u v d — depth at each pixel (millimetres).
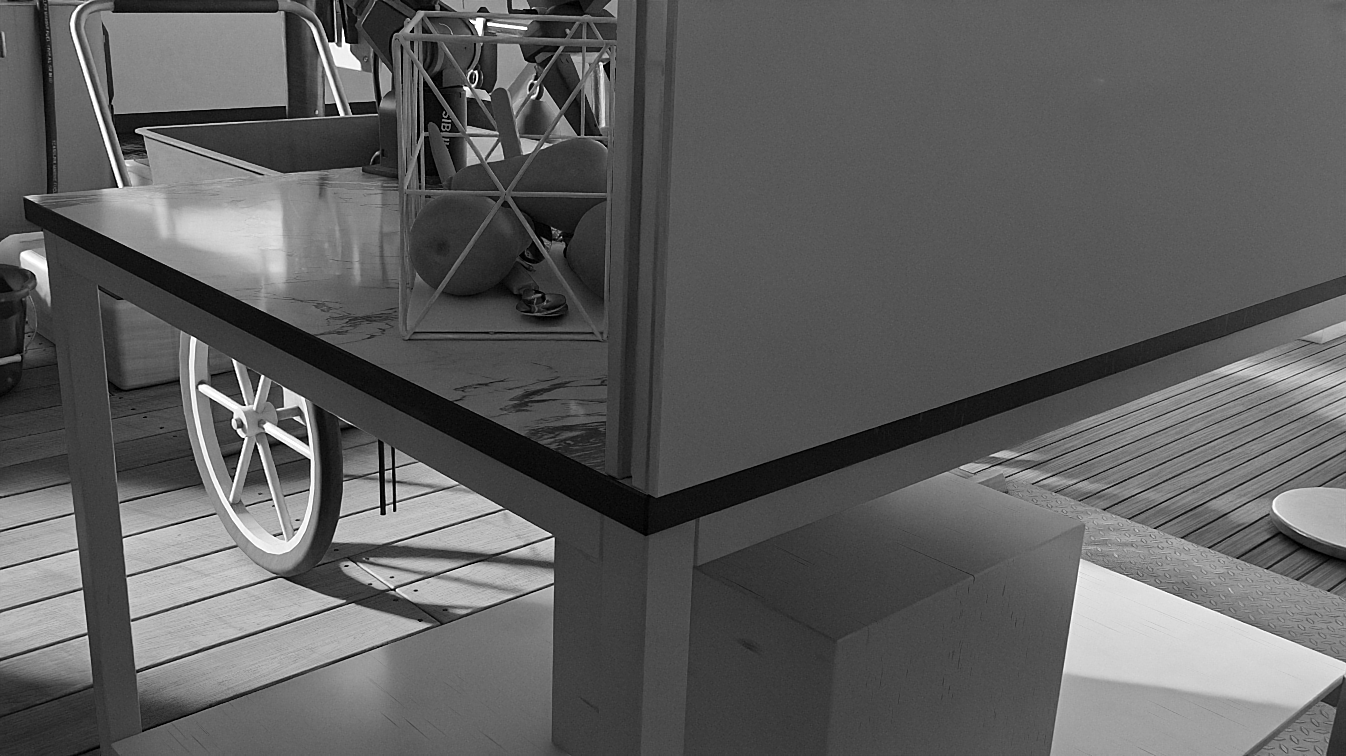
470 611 2015
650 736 631
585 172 893
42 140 3634
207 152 2114
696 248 544
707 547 623
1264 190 901
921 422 701
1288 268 964
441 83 1247
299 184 1228
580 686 1242
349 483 2463
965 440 754
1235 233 888
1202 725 1376
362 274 916
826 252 601
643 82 533
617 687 631
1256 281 931
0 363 2756
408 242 844
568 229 914
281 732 1294
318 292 866
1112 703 1410
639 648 612
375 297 860
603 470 595
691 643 1107
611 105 741
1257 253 920
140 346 2876
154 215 1072
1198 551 2321
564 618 1240
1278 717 1397
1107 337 804
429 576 2124
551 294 819
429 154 1264
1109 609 1615
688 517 593
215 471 2190
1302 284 989
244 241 997
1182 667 1488
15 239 3385
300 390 823
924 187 639
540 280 897
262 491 2411
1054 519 1211
